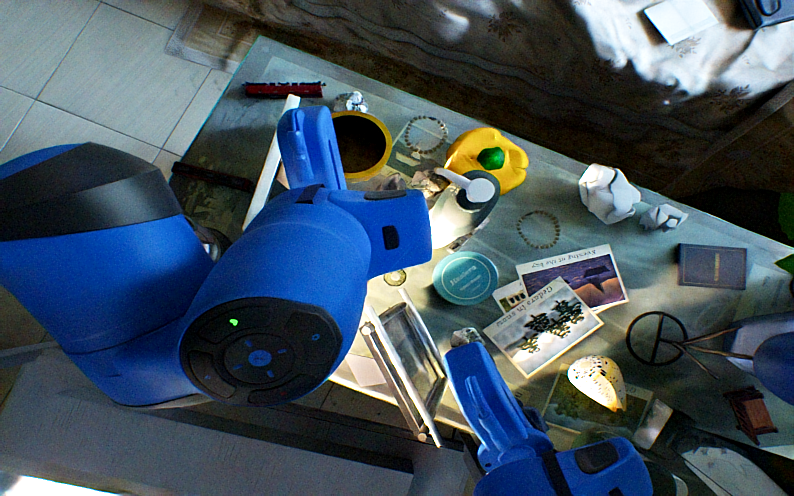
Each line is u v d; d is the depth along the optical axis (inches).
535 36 46.12
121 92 59.77
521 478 13.94
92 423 44.17
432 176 28.84
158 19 60.90
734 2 44.33
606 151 60.62
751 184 48.22
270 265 9.47
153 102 59.89
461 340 27.96
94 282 9.71
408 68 61.22
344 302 9.82
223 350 8.84
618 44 42.73
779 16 42.31
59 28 60.05
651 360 29.26
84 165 9.60
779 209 18.24
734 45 43.63
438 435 20.81
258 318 8.71
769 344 19.19
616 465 13.68
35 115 58.89
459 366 16.10
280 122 15.33
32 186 9.02
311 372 9.39
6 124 58.60
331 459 45.11
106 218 9.58
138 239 10.08
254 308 8.69
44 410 47.75
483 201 18.94
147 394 10.75
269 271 9.29
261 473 44.63
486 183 18.96
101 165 9.80
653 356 29.24
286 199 13.48
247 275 9.18
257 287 8.87
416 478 49.23
